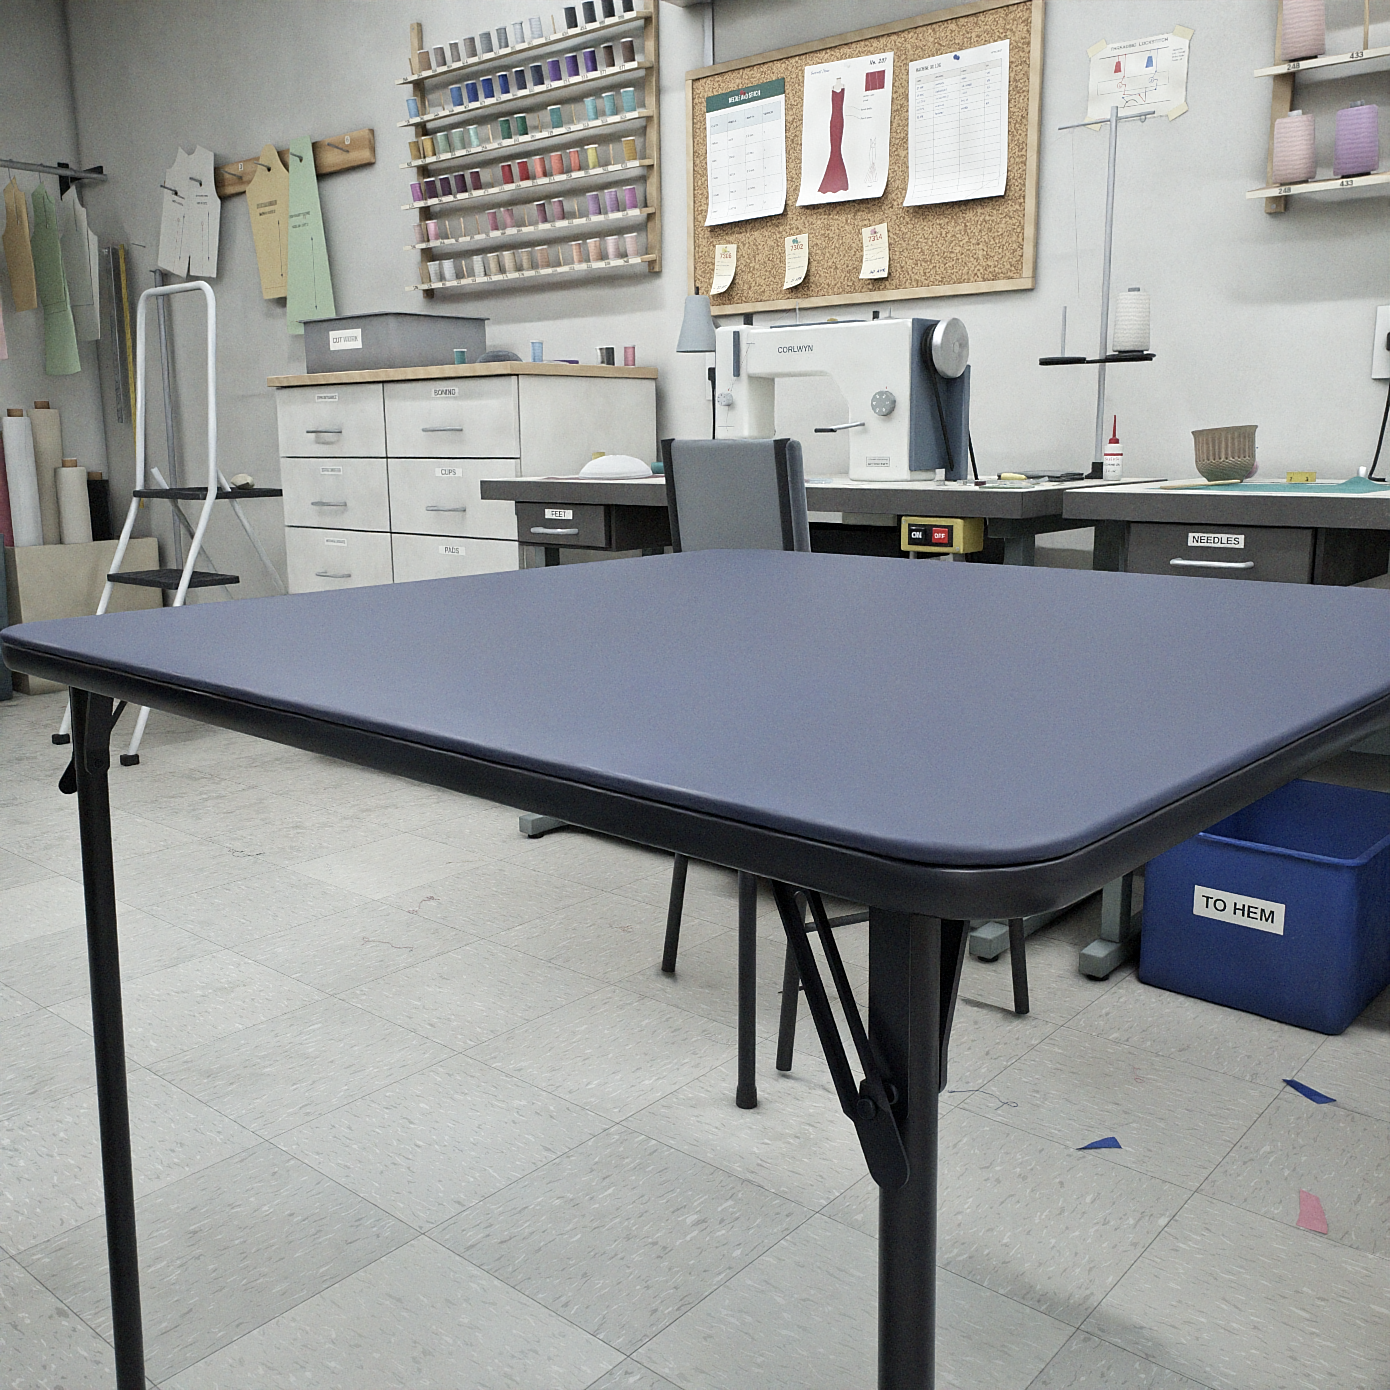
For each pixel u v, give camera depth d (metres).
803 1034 1.910
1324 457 2.250
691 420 3.135
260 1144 1.630
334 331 3.314
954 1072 1.792
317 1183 1.543
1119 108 2.382
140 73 4.453
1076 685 0.716
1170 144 2.335
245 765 3.517
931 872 0.453
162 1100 1.741
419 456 3.056
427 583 1.248
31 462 4.475
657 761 0.561
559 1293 1.341
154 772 3.454
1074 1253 1.396
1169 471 2.424
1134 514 1.884
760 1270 1.374
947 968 0.518
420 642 0.891
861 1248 1.409
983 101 2.532
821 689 0.713
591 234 3.251
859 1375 1.219
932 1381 0.525
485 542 2.952
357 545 3.263
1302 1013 1.906
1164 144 2.342
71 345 4.515
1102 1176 1.539
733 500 1.791
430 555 3.085
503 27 3.250
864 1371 1.224
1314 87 2.175
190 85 4.273
